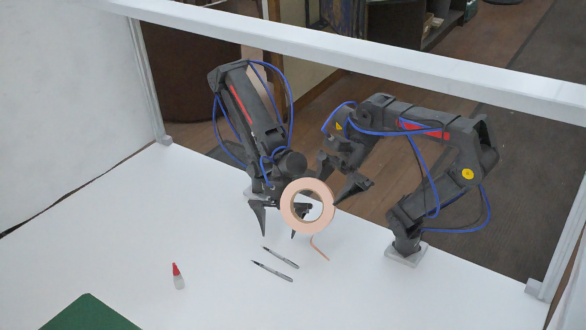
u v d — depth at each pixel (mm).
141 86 1615
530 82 372
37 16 1256
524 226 2452
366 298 1136
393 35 3927
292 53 465
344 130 1129
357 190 1122
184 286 1185
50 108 1367
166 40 3024
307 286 1171
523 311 1090
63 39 1331
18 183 1353
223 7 3066
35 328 1105
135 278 1213
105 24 1433
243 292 1164
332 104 3562
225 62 3275
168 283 1196
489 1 5223
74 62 1379
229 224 1360
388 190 2734
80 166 1506
